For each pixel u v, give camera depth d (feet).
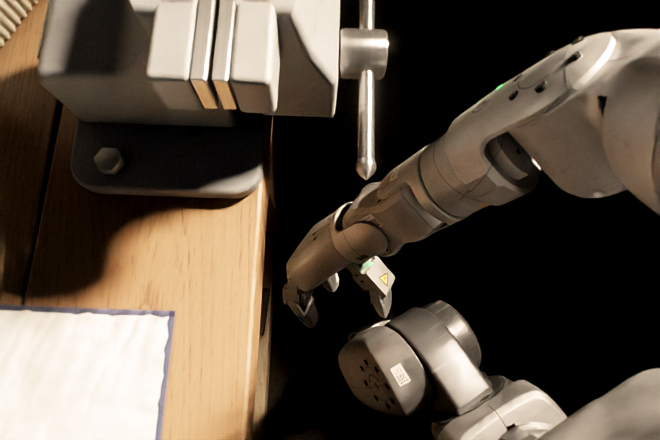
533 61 4.303
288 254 3.771
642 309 3.722
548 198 3.952
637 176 0.442
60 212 0.937
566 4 4.479
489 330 3.650
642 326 3.686
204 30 0.583
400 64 4.261
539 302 3.717
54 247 0.918
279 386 3.503
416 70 4.249
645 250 3.852
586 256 3.826
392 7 4.422
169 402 0.848
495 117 0.767
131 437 0.829
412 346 1.364
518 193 0.849
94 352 0.865
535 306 3.708
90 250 0.918
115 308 0.890
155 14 0.589
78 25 0.779
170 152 0.926
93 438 0.827
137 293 0.898
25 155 0.967
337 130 4.072
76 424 0.832
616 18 4.450
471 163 0.832
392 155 4.022
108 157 0.892
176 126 0.941
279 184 2.700
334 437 3.418
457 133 0.860
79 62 0.759
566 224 3.895
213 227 0.936
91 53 0.762
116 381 0.853
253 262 0.920
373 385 1.462
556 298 3.729
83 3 0.790
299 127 4.070
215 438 0.834
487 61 4.292
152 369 0.860
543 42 4.360
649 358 3.622
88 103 0.844
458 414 1.267
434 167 0.925
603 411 0.665
